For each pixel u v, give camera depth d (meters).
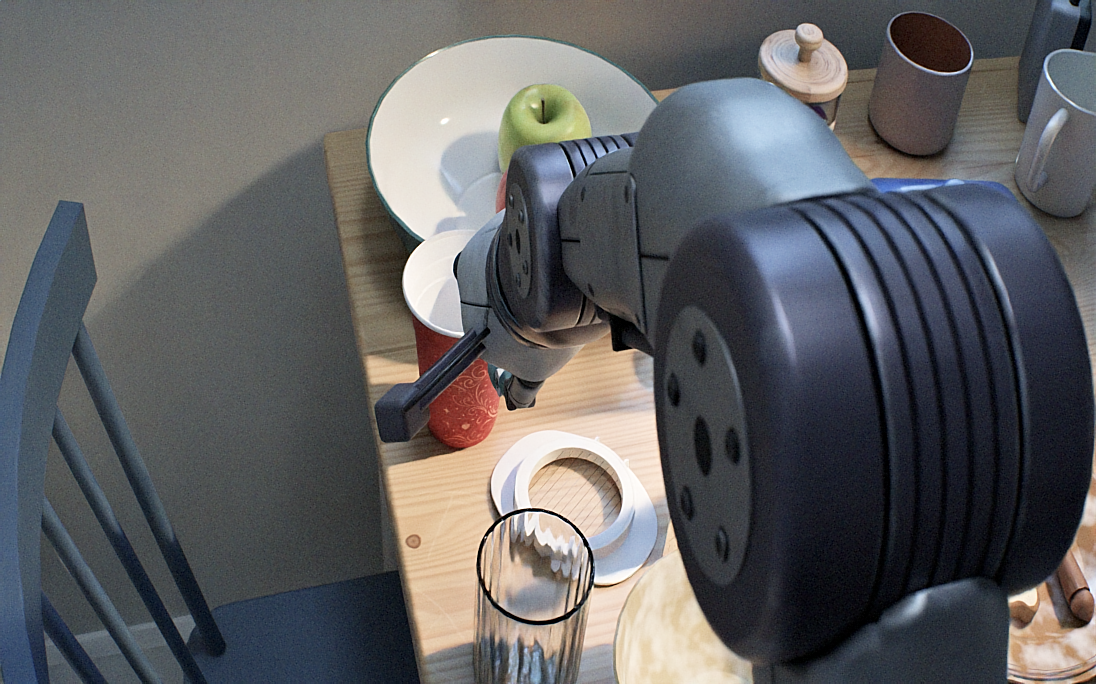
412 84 0.987
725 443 0.273
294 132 1.079
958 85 1.038
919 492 0.258
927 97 1.041
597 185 0.432
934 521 0.260
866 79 1.149
